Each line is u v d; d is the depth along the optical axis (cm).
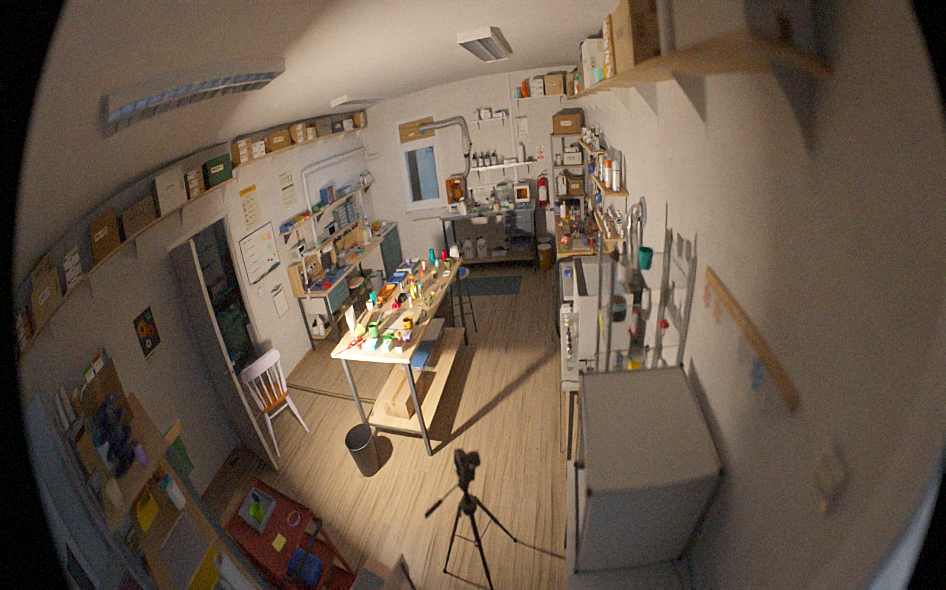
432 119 535.0
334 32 139.0
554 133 463.4
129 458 46.0
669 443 92.0
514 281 514.3
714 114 83.4
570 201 516.3
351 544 194.9
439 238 600.1
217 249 593.8
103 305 101.3
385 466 257.5
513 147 523.4
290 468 252.9
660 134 143.7
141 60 40.4
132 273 140.3
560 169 522.6
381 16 142.4
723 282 89.1
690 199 114.6
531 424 278.9
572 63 437.0
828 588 16.3
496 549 189.7
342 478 246.7
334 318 457.6
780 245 54.4
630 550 96.4
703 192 101.1
